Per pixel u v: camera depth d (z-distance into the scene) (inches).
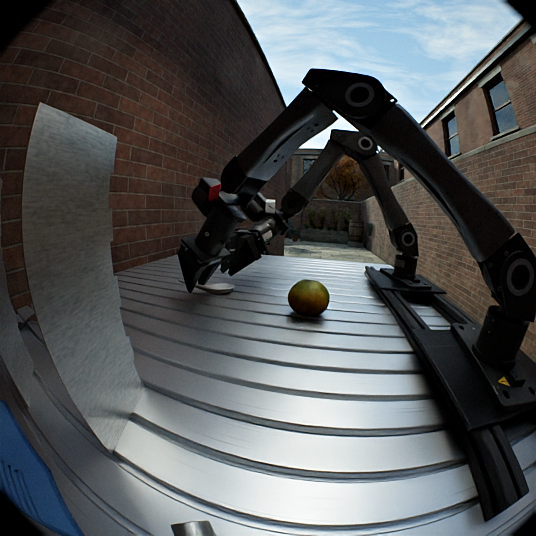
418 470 3.99
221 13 31.28
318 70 8.10
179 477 3.99
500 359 5.41
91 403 3.93
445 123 202.38
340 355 11.02
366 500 3.35
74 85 11.35
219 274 26.50
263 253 21.36
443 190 6.66
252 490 3.97
